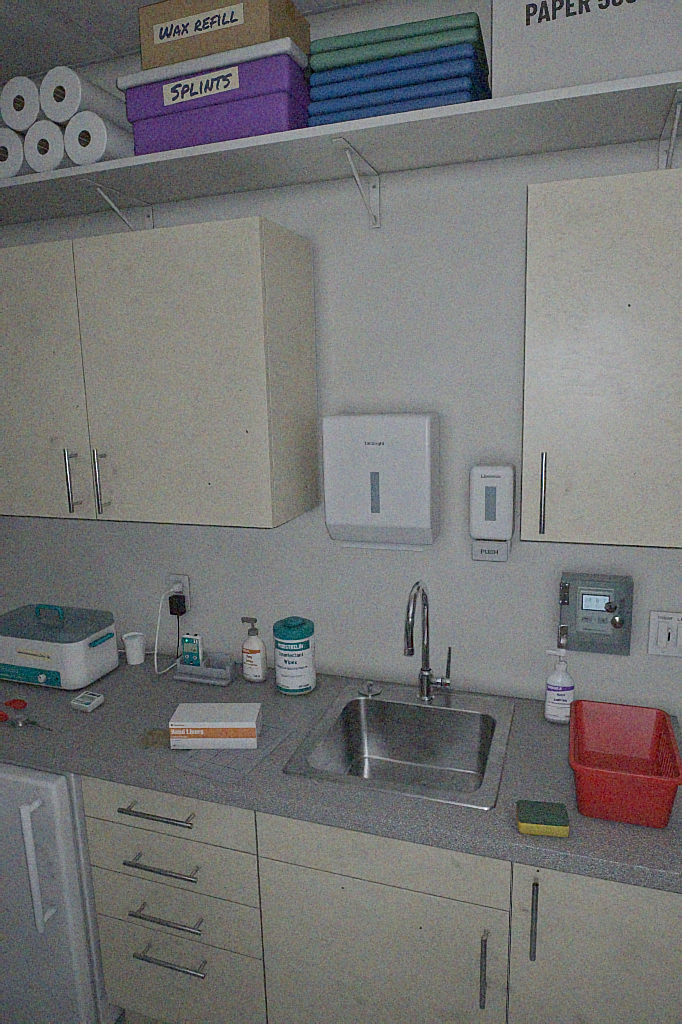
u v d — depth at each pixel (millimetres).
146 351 1666
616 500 1369
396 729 1855
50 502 1850
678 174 1230
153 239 1604
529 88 1313
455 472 1802
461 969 1399
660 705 1734
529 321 1362
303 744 1634
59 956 1700
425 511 1712
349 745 1856
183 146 1582
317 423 1897
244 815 1512
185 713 1659
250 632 1977
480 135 1467
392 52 1382
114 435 1741
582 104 1309
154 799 1592
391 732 1861
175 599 2128
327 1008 1536
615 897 1260
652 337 1294
